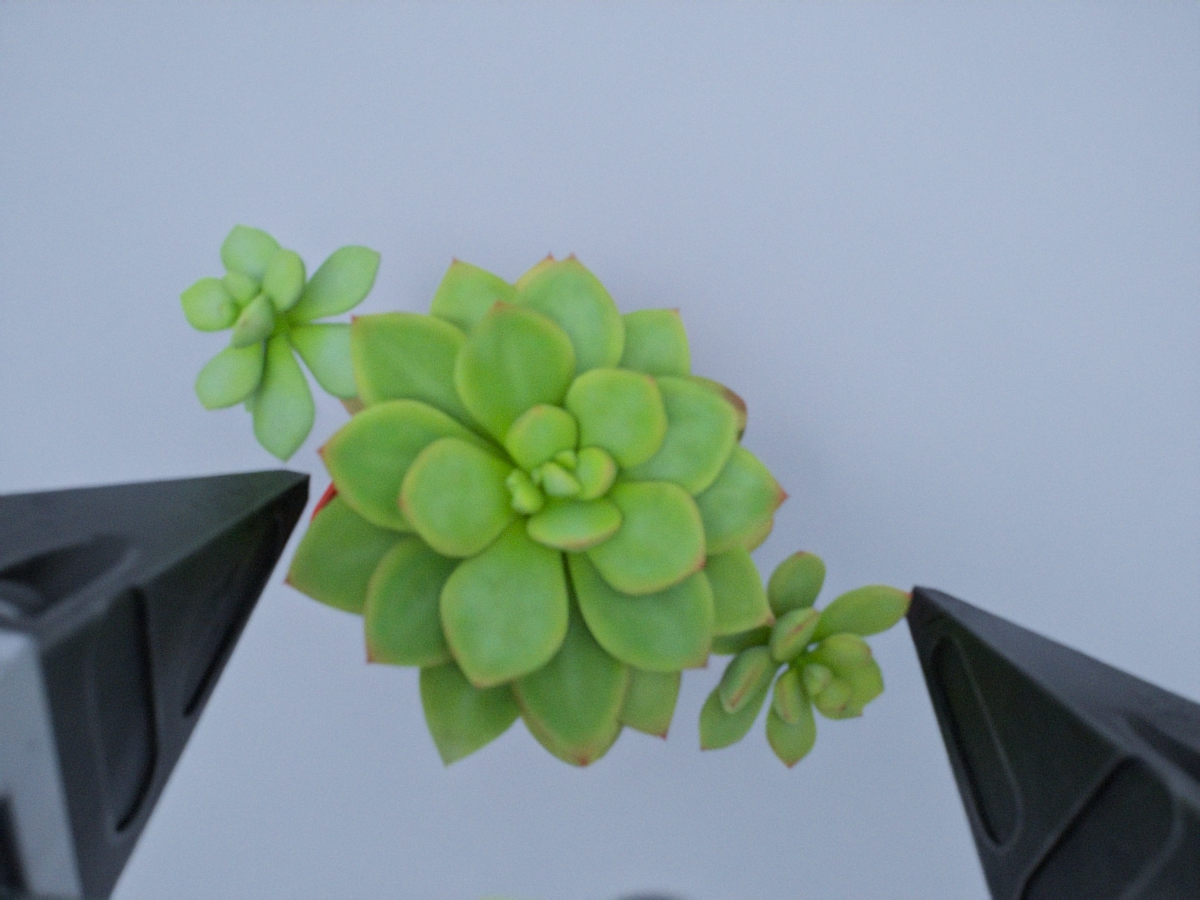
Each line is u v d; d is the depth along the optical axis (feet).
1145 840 0.256
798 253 0.626
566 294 0.373
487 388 0.359
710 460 0.368
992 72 0.608
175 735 0.288
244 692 0.675
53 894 0.221
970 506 0.651
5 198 0.624
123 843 0.261
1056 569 0.657
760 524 0.381
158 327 0.636
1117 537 0.653
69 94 0.614
